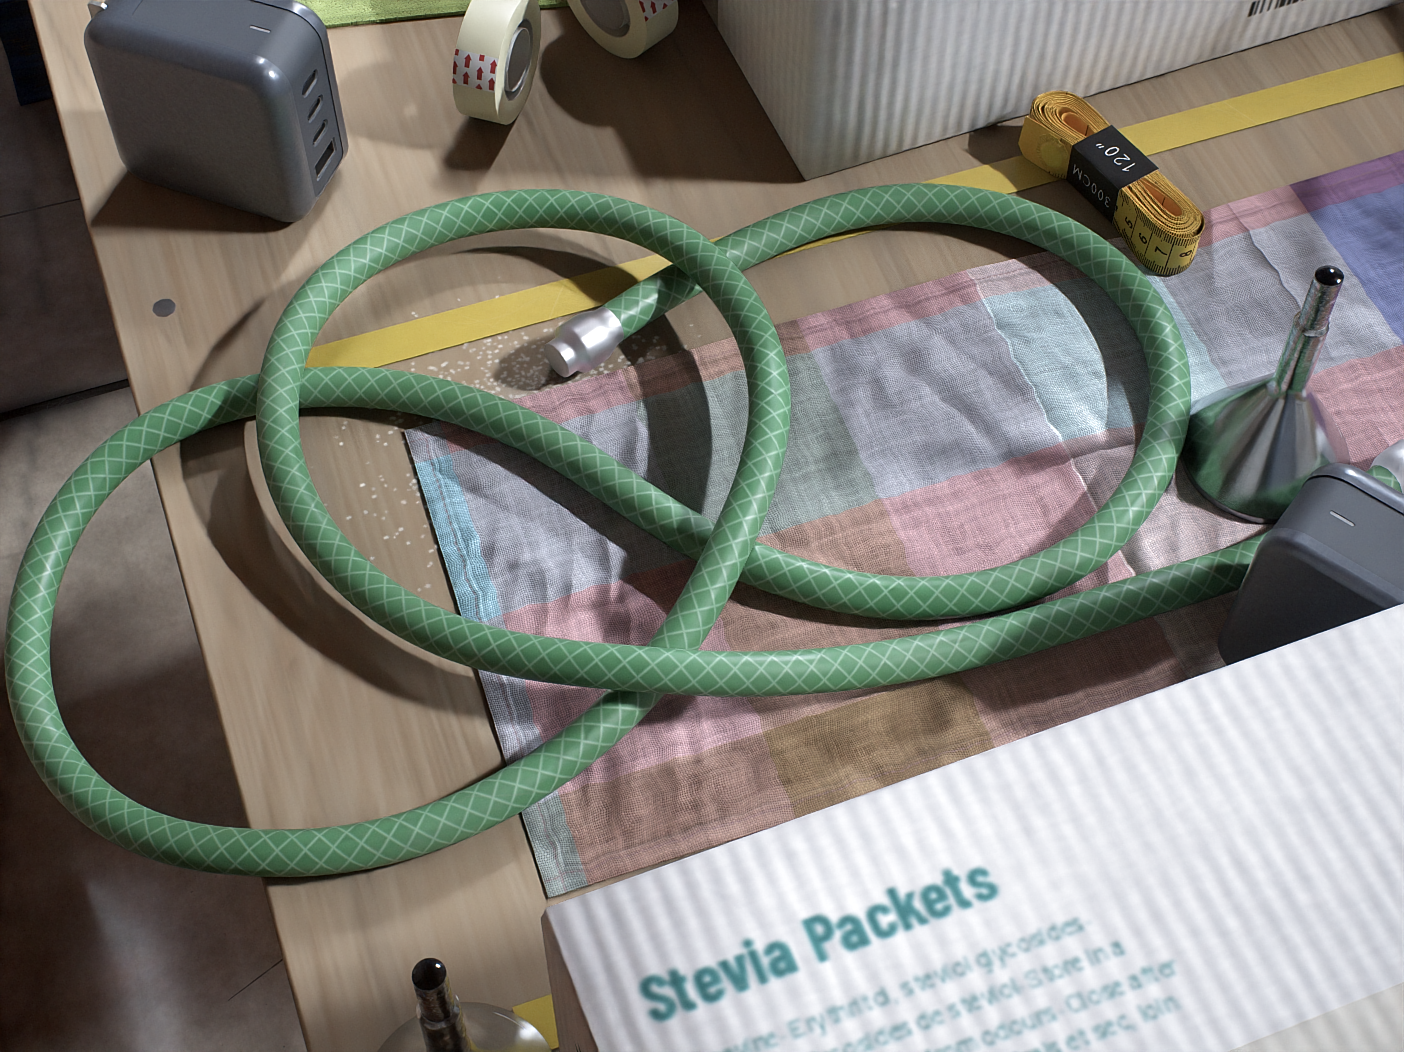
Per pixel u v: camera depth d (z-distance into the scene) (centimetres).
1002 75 90.7
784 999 54.8
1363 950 55.5
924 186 89.3
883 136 91.0
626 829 74.9
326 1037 70.8
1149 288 86.3
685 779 75.9
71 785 75.7
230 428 84.5
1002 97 91.9
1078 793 58.0
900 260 89.3
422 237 87.1
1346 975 55.1
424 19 97.1
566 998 56.2
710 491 82.7
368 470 83.4
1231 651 77.1
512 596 80.0
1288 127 93.4
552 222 87.8
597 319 84.7
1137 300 86.1
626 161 92.3
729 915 56.0
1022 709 77.5
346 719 77.4
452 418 83.5
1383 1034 54.2
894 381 85.7
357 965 72.2
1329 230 90.1
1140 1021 54.4
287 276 88.8
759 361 81.7
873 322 87.3
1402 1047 54.1
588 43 96.3
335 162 90.4
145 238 89.9
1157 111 94.0
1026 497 82.5
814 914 56.0
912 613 78.5
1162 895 56.3
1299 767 58.4
